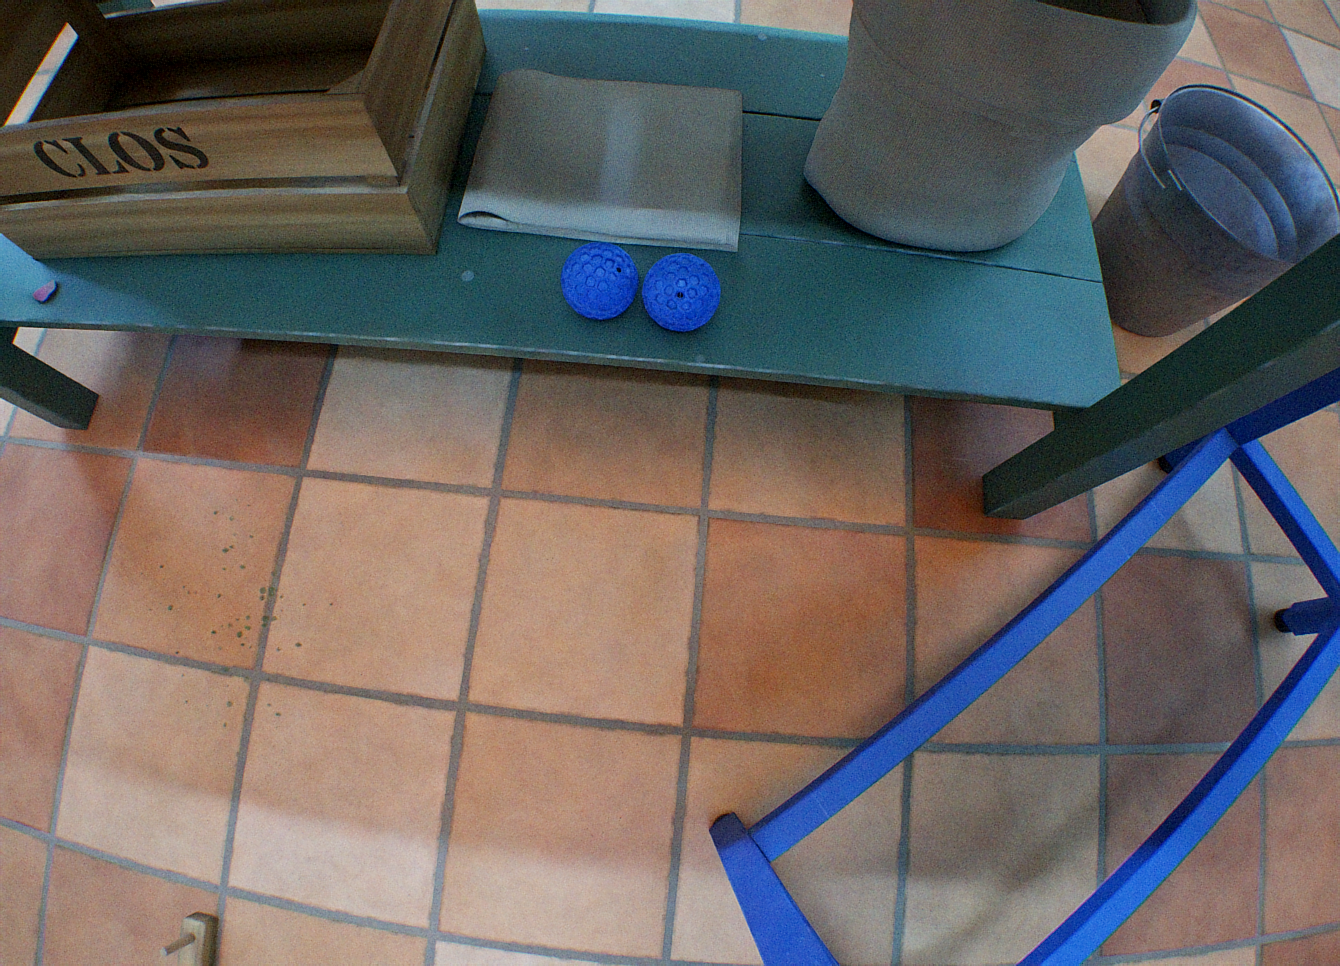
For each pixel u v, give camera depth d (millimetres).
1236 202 801
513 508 791
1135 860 567
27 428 811
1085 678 737
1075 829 684
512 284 632
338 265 637
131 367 841
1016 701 729
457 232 650
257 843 667
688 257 569
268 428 816
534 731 714
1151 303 807
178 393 830
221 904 644
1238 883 656
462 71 657
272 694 718
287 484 794
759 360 611
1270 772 697
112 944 619
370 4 660
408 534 779
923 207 583
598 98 701
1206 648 747
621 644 745
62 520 773
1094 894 565
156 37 678
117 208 562
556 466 807
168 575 756
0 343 653
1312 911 639
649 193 659
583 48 733
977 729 719
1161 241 725
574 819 687
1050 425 836
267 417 821
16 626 729
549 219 646
